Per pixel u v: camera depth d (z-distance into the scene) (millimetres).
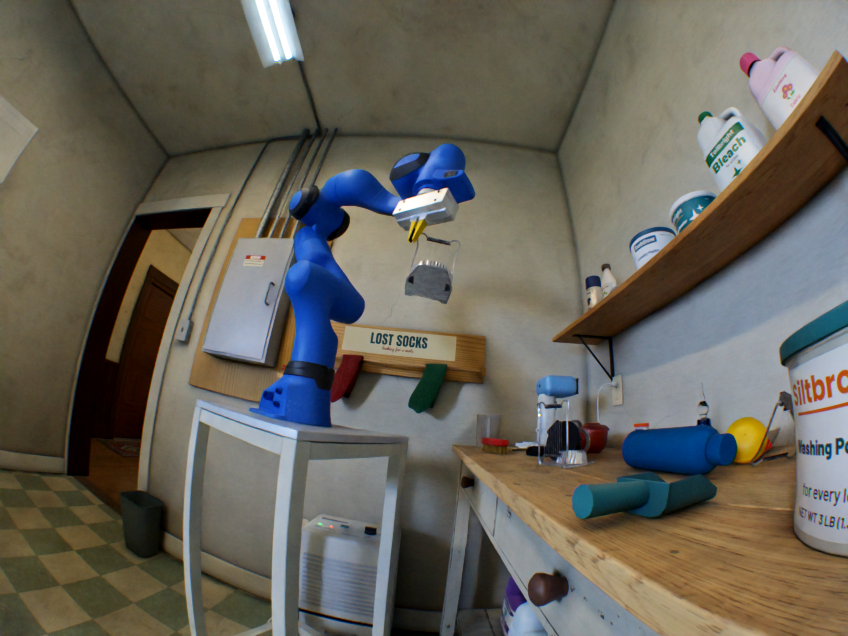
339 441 511
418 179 598
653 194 847
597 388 1173
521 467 512
